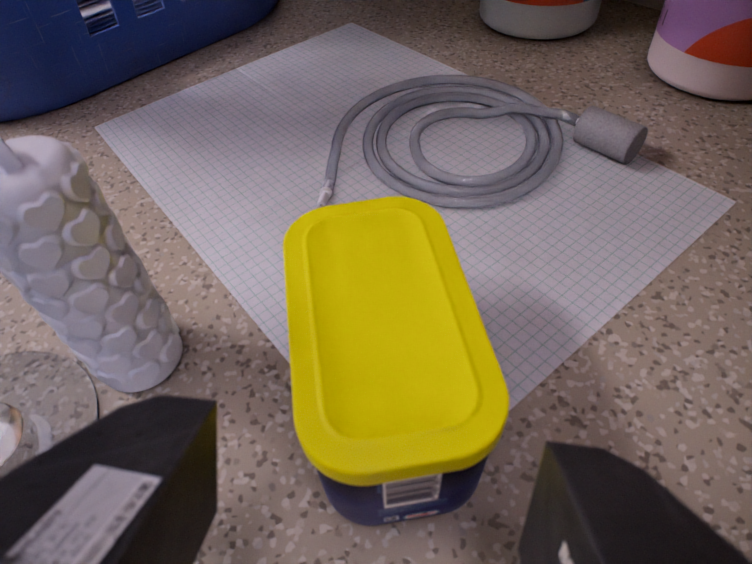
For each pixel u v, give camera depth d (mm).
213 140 296
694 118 278
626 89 303
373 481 116
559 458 81
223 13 372
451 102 305
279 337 199
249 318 207
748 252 211
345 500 135
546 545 80
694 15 268
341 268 153
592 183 247
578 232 226
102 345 163
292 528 152
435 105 304
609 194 241
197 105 324
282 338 199
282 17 410
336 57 355
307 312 143
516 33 350
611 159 258
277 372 189
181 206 257
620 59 327
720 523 144
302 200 254
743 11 250
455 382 125
